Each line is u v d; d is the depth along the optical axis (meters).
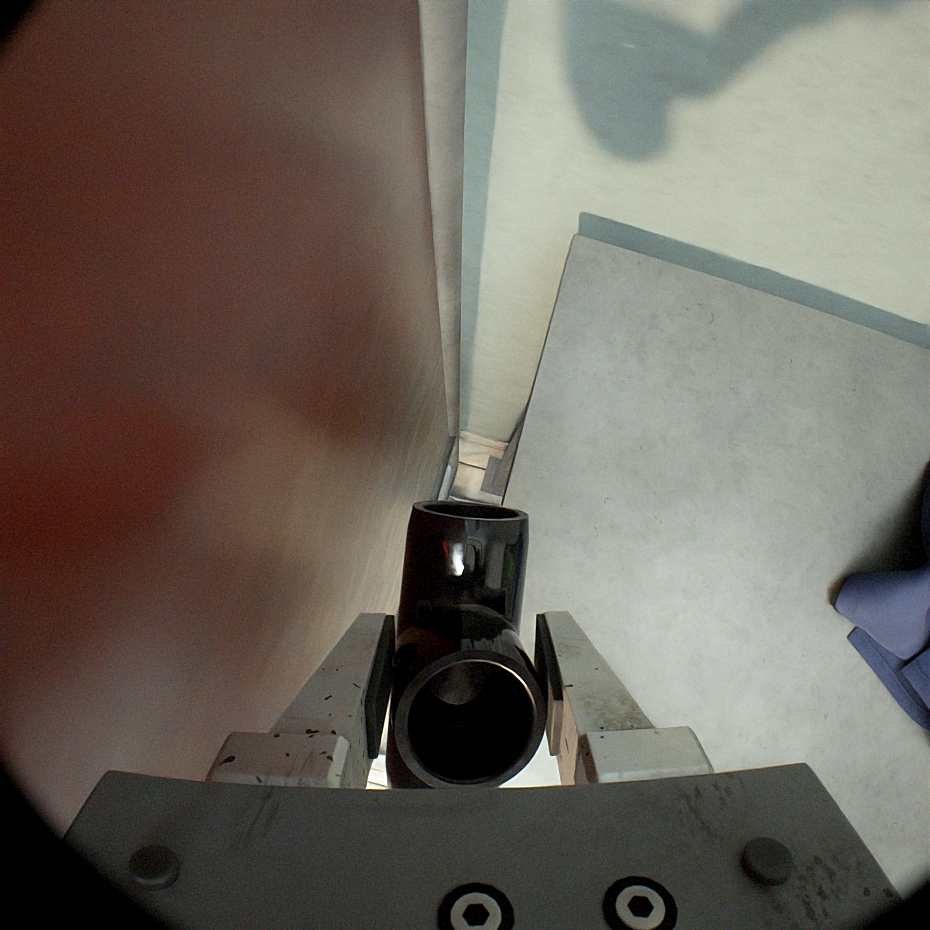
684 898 0.054
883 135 0.206
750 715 0.251
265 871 0.055
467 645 0.115
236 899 0.051
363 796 0.067
